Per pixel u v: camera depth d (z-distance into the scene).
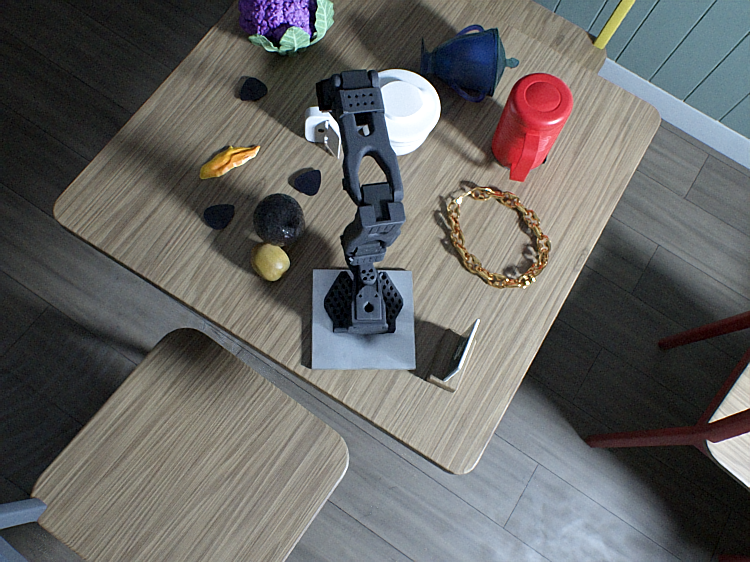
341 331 0.911
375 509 1.572
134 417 1.152
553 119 0.909
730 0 1.615
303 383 1.652
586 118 1.087
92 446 1.130
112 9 1.958
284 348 0.916
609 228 1.875
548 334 1.755
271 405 1.180
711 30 1.702
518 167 0.958
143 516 1.102
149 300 1.685
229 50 1.065
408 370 0.923
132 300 1.681
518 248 0.999
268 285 0.944
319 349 0.910
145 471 1.125
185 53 1.933
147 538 1.092
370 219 0.711
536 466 1.640
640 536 1.609
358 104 0.738
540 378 1.714
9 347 1.616
